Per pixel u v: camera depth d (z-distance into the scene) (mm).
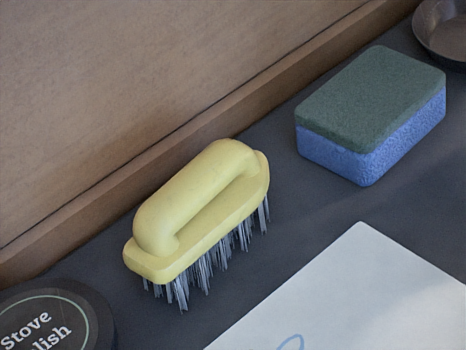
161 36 683
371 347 593
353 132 686
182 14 688
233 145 648
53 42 625
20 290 622
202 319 626
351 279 634
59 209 681
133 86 682
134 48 671
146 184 720
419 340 592
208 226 631
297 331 609
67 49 634
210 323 623
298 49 785
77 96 653
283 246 664
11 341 592
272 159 730
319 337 603
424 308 609
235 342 609
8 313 609
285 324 614
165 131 716
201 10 698
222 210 640
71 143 663
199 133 738
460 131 727
